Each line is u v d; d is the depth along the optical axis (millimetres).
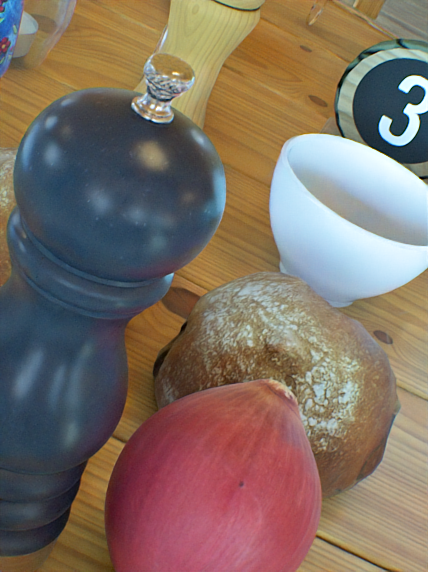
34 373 331
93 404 341
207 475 361
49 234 303
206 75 600
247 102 754
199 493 360
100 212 294
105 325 327
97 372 339
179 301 547
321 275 569
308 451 385
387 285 570
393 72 684
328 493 467
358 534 469
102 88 318
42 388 332
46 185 298
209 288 567
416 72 680
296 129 751
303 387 444
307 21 903
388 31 888
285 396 393
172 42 593
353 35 942
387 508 489
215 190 310
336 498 481
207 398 385
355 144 619
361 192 628
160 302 541
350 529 469
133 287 319
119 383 349
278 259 613
